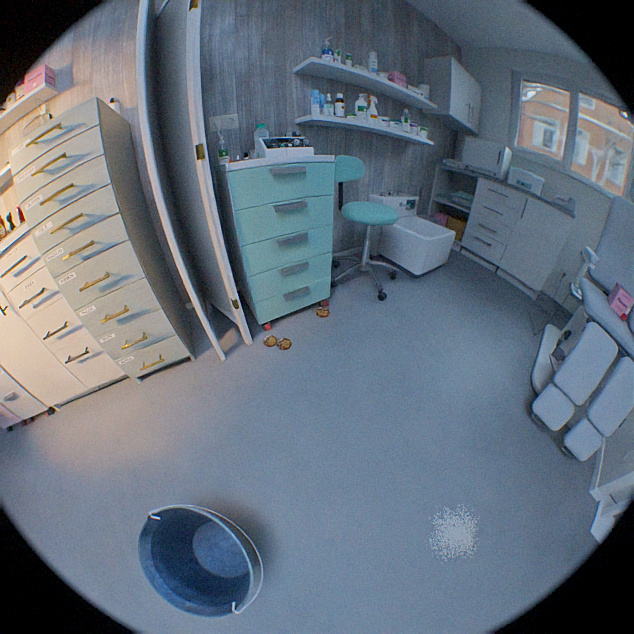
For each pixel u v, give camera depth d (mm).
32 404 399
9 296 239
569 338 642
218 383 859
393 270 1431
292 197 761
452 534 344
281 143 719
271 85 720
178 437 645
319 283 1117
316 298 1171
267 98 764
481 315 1169
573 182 735
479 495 426
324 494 528
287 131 942
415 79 975
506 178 1295
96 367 637
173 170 638
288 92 785
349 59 672
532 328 1040
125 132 451
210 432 683
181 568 217
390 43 698
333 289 1389
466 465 533
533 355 868
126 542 246
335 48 661
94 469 422
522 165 1133
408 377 874
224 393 823
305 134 1001
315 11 427
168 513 297
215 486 523
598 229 665
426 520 411
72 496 270
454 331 1074
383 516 451
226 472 570
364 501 500
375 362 947
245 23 390
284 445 667
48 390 471
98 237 423
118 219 441
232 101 696
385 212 1066
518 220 1194
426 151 1519
